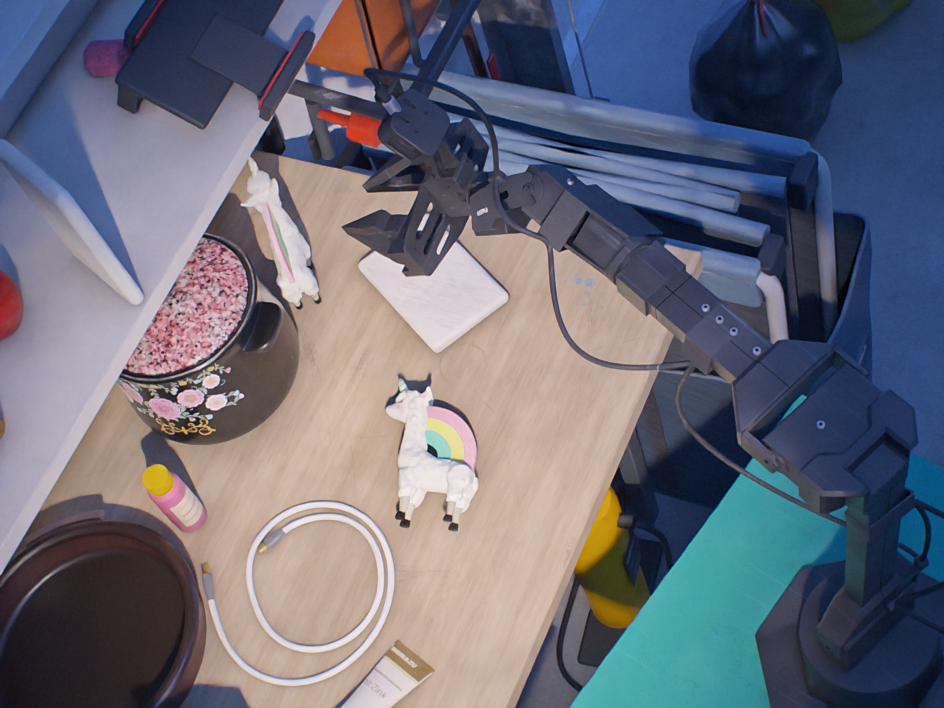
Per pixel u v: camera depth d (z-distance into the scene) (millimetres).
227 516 1743
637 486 2381
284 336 1767
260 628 1661
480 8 2536
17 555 1711
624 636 1565
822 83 2690
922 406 2499
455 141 1359
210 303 1684
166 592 1701
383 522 1694
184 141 1556
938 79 2826
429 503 1693
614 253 1240
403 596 1642
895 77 2851
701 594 1570
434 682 1584
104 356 1437
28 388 1438
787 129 2710
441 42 1893
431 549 1663
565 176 1276
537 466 1686
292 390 1812
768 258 1885
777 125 2697
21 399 1433
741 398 1164
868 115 2820
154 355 1670
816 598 1455
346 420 1773
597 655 2387
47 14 1241
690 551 1597
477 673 1579
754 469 1628
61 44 1664
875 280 2639
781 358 1173
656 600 1578
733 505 1612
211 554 1722
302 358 1832
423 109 1279
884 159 2763
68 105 1621
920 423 2484
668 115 2028
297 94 1892
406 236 1307
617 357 1735
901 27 2908
